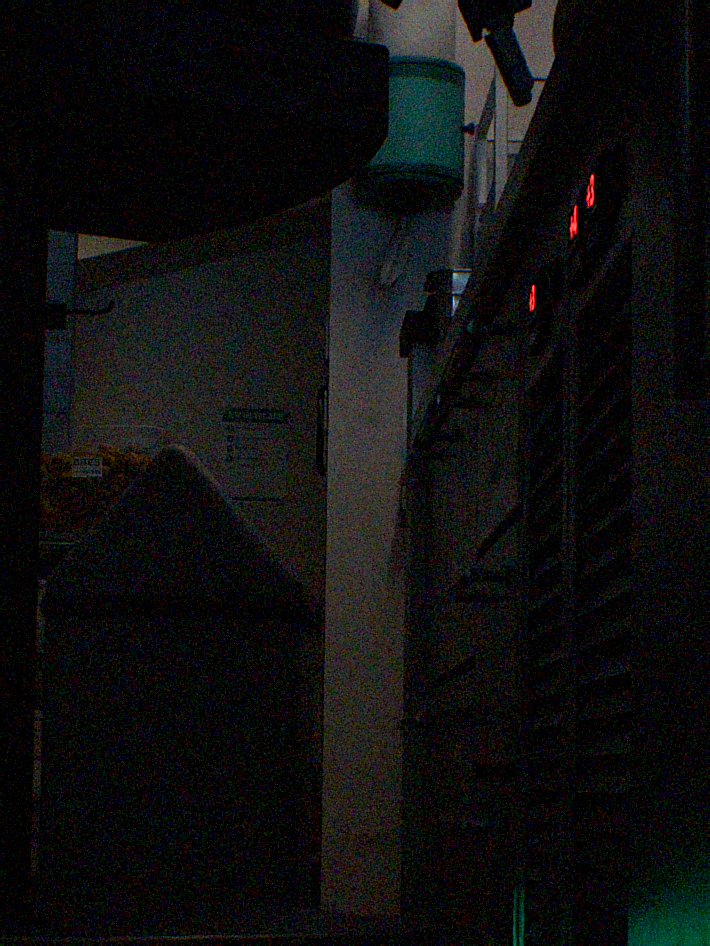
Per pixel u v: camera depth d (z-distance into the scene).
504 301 2.220
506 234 2.032
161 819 3.221
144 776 3.228
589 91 1.601
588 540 1.650
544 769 1.952
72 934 1.734
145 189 2.066
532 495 2.020
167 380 7.311
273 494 7.290
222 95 1.809
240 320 7.333
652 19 1.346
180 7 1.797
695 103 1.015
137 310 7.326
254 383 7.318
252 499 7.287
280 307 7.341
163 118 1.839
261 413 7.310
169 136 1.891
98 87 1.764
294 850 3.220
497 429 2.270
